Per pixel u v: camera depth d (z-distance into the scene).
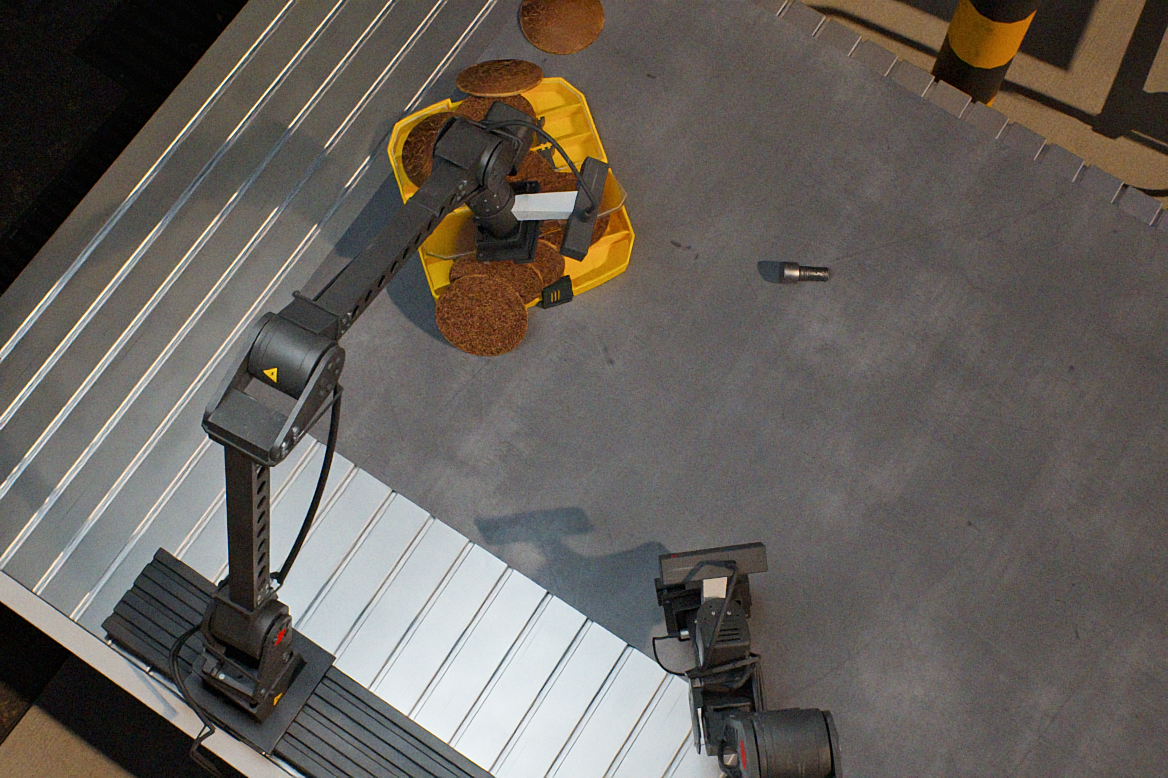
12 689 2.725
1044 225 2.247
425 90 2.323
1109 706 2.012
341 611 2.040
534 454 2.117
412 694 2.005
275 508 2.086
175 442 2.116
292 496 2.092
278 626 1.807
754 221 2.243
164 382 2.145
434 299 2.193
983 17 2.403
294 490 2.095
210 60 2.321
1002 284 2.215
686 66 2.329
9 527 2.072
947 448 2.129
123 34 3.181
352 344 2.168
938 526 2.091
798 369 2.165
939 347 2.180
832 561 2.072
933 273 2.219
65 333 2.168
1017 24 2.406
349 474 2.114
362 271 1.660
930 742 1.993
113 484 2.094
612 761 1.980
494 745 1.984
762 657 2.027
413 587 2.052
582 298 2.197
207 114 2.289
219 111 2.291
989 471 2.119
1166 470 2.123
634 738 2.002
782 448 2.126
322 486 1.714
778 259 2.223
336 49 2.330
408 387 2.148
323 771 1.930
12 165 3.075
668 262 2.218
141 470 2.102
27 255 3.109
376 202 2.244
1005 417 2.146
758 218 2.244
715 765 1.980
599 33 2.345
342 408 2.136
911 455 2.125
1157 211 2.259
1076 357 2.178
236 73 2.328
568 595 2.051
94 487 2.092
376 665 2.017
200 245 2.230
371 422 2.129
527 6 2.354
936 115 2.307
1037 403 2.154
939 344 2.182
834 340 2.181
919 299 2.205
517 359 2.164
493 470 2.109
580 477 2.107
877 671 2.023
